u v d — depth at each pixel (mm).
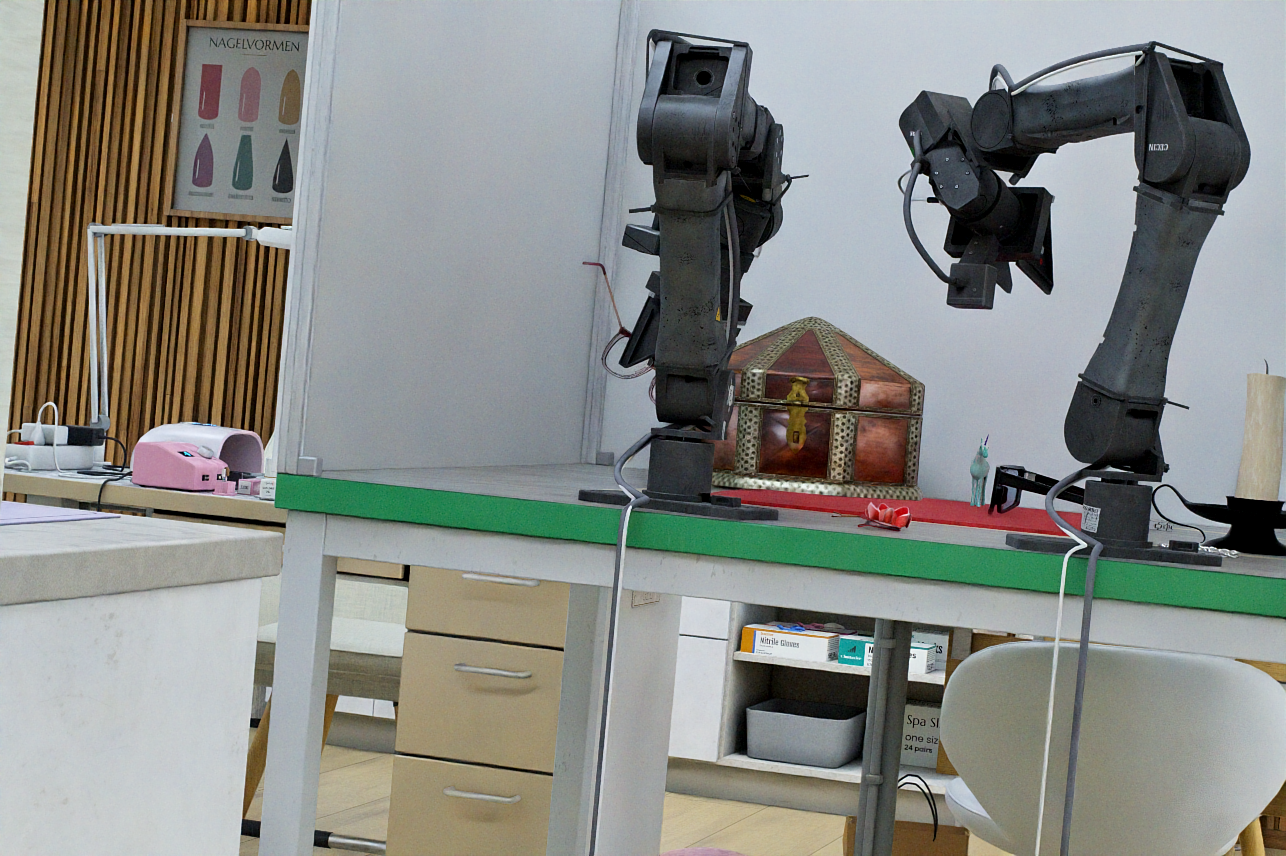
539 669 4363
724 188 2547
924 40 3477
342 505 2630
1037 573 2445
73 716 1631
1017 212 2737
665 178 2510
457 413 3121
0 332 1291
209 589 1790
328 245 2720
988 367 3454
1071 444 2514
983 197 2681
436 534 2614
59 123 7679
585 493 2630
